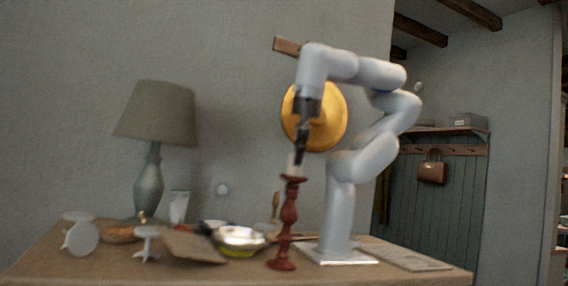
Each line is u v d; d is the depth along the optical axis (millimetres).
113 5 1031
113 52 1030
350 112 1426
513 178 2369
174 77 1112
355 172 880
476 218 2557
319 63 758
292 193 791
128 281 559
